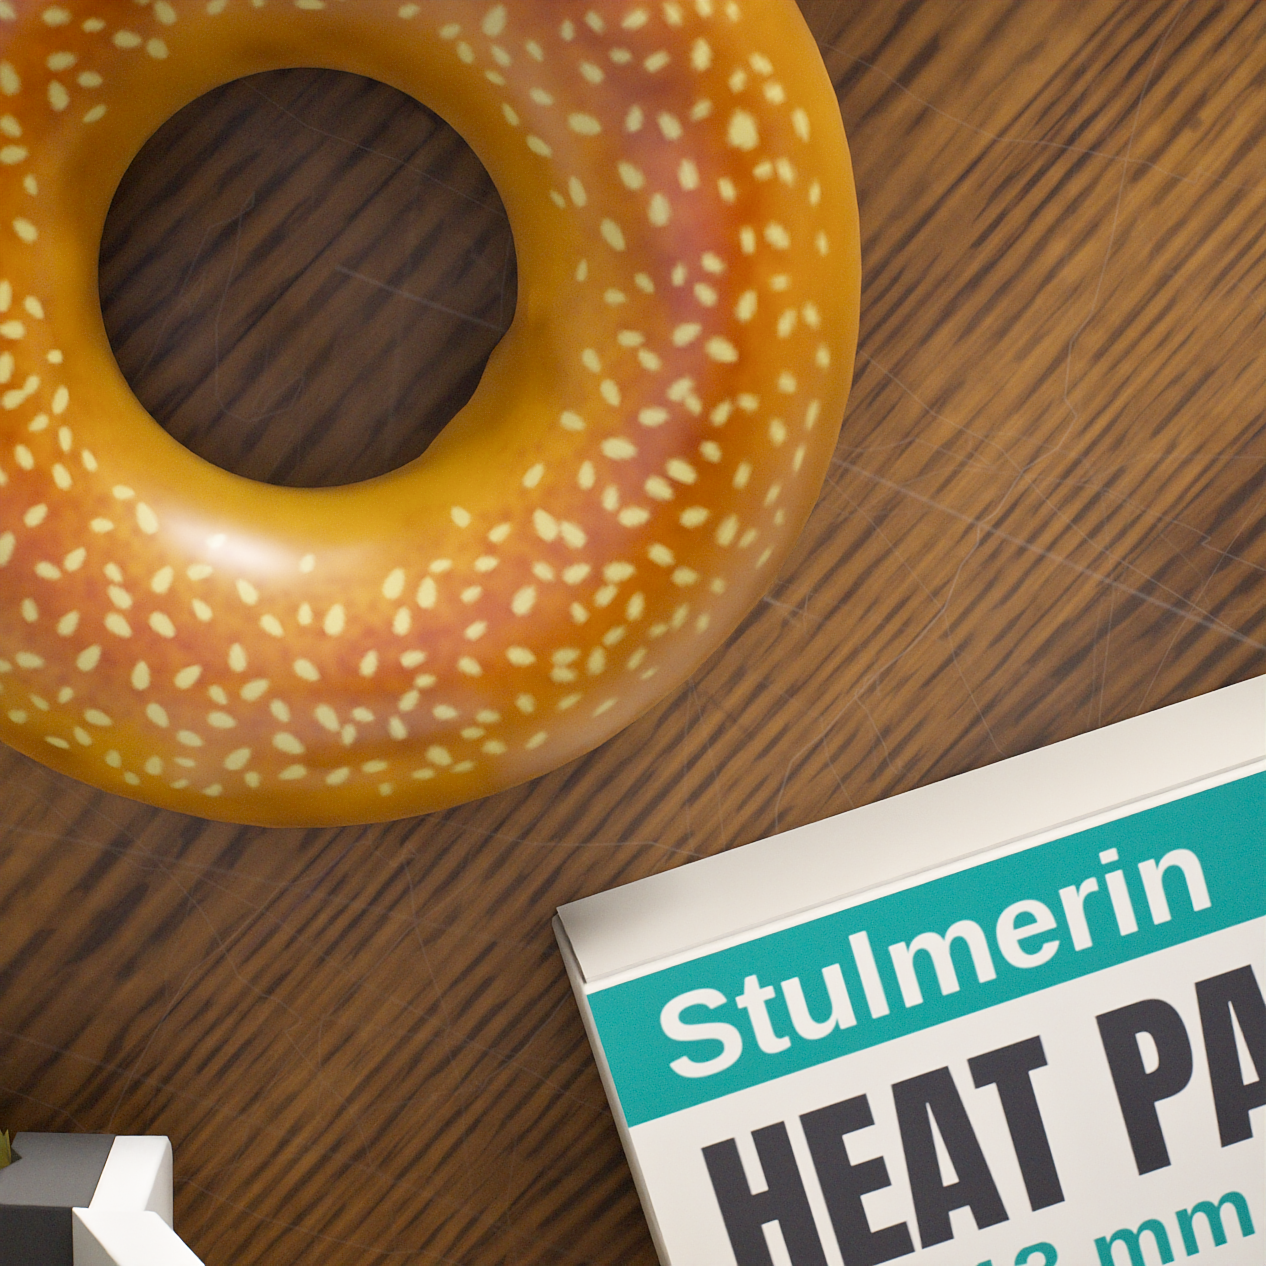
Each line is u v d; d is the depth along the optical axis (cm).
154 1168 28.9
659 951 29.2
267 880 31.3
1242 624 32.1
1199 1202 30.2
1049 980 29.5
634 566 27.8
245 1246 32.1
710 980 29.1
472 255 30.4
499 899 31.7
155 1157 29.1
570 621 27.8
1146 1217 30.1
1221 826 29.5
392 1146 32.0
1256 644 32.2
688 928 29.7
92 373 27.7
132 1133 31.7
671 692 31.5
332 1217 32.1
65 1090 31.5
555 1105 32.2
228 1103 31.7
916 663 31.8
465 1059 32.0
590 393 27.7
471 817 31.5
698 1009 29.1
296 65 27.8
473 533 27.9
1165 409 31.6
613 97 26.9
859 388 31.1
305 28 27.0
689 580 28.1
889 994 29.4
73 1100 31.5
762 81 27.1
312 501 28.5
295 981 31.6
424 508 28.1
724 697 31.6
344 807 28.5
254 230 30.0
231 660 27.5
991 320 31.2
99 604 27.3
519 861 31.6
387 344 30.4
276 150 29.9
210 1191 31.9
